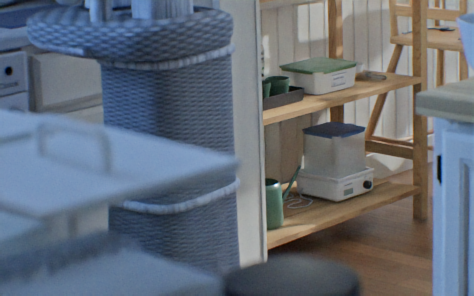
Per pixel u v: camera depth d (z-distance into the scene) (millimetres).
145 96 2722
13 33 2964
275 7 4523
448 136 2235
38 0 3477
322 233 4447
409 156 4559
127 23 2676
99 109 3190
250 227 3583
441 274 2325
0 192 883
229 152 2891
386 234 4410
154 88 2711
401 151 4579
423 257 4168
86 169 934
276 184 4111
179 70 2723
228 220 2914
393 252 4227
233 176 2918
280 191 4123
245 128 3514
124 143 1006
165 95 2716
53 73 3068
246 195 3554
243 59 3472
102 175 917
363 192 4440
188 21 2699
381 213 4644
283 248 4307
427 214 4568
